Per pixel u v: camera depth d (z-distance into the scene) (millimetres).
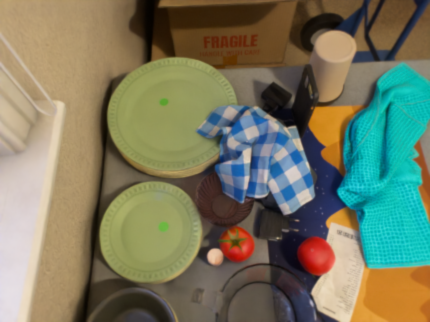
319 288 648
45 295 523
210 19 1079
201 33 1128
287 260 672
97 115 767
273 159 667
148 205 688
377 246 668
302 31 1688
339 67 687
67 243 599
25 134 463
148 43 1395
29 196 434
